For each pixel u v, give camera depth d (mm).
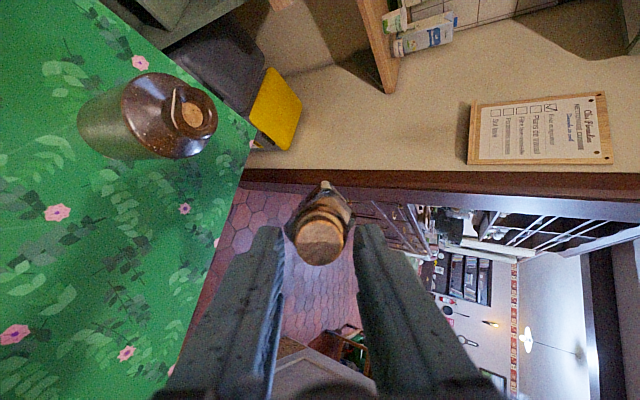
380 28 721
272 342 76
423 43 875
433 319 57
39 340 210
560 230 2093
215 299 64
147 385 290
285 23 1045
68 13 211
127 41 249
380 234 97
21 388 203
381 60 803
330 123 1046
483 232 2761
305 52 1169
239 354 50
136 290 272
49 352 216
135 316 273
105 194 242
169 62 286
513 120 672
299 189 1086
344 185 887
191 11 537
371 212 1869
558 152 593
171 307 309
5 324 193
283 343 1697
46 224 209
